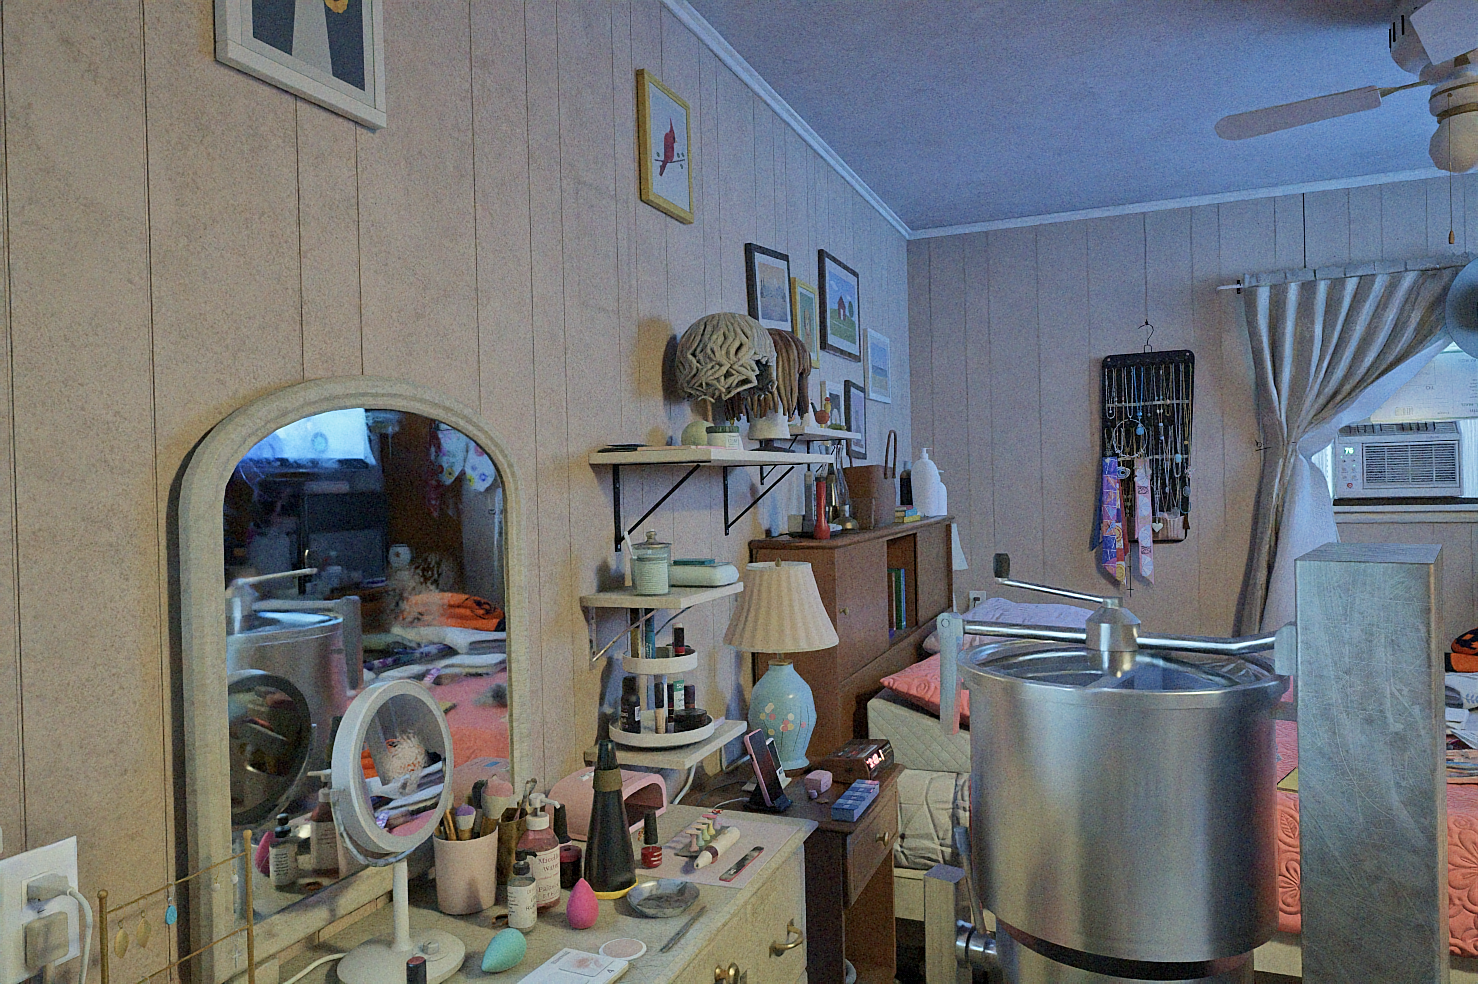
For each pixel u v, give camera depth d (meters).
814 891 1.989
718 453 1.769
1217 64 2.639
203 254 1.093
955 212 4.049
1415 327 3.564
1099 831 1.266
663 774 2.091
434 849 1.290
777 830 1.553
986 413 4.238
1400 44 2.304
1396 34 2.318
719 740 1.858
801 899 1.576
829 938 1.978
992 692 1.369
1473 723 2.734
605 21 1.931
